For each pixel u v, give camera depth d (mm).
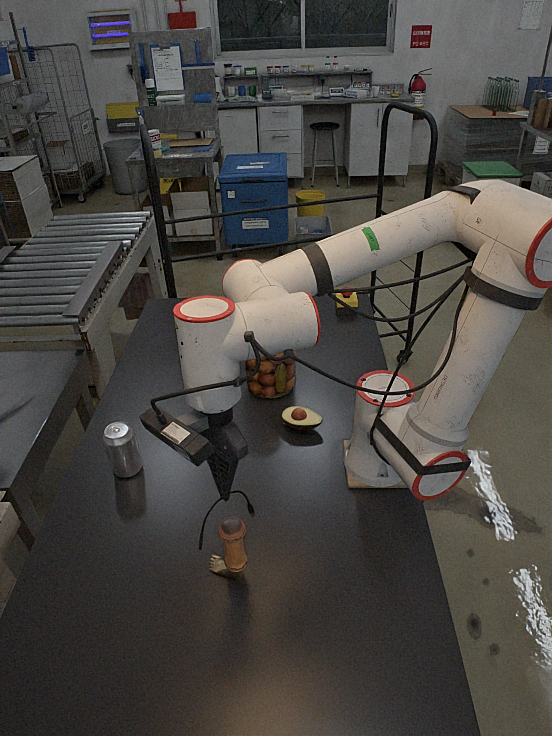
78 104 5481
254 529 1009
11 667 798
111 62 5238
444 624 836
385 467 1062
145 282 2943
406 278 3646
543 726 1356
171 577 928
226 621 856
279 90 5201
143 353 1540
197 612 871
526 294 720
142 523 1029
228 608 875
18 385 1603
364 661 793
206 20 5013
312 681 772
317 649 812
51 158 5302
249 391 1370
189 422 688
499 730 1356
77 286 1985
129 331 3183
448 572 1765
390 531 993
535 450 2225
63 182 5300
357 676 775
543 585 1705
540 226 659
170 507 1061
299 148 5183
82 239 2504
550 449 2226
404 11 4946
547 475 2105
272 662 798
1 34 4213
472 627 1601
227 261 3997
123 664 801
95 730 722
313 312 677
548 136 3457
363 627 839
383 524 1007
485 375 803
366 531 995
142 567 946
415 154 5775
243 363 1478
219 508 1054
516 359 2791
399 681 766
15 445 1377
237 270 770
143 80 3781
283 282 750
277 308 667
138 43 3599
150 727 725
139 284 2945
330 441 1204
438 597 876
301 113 5000
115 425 1097
